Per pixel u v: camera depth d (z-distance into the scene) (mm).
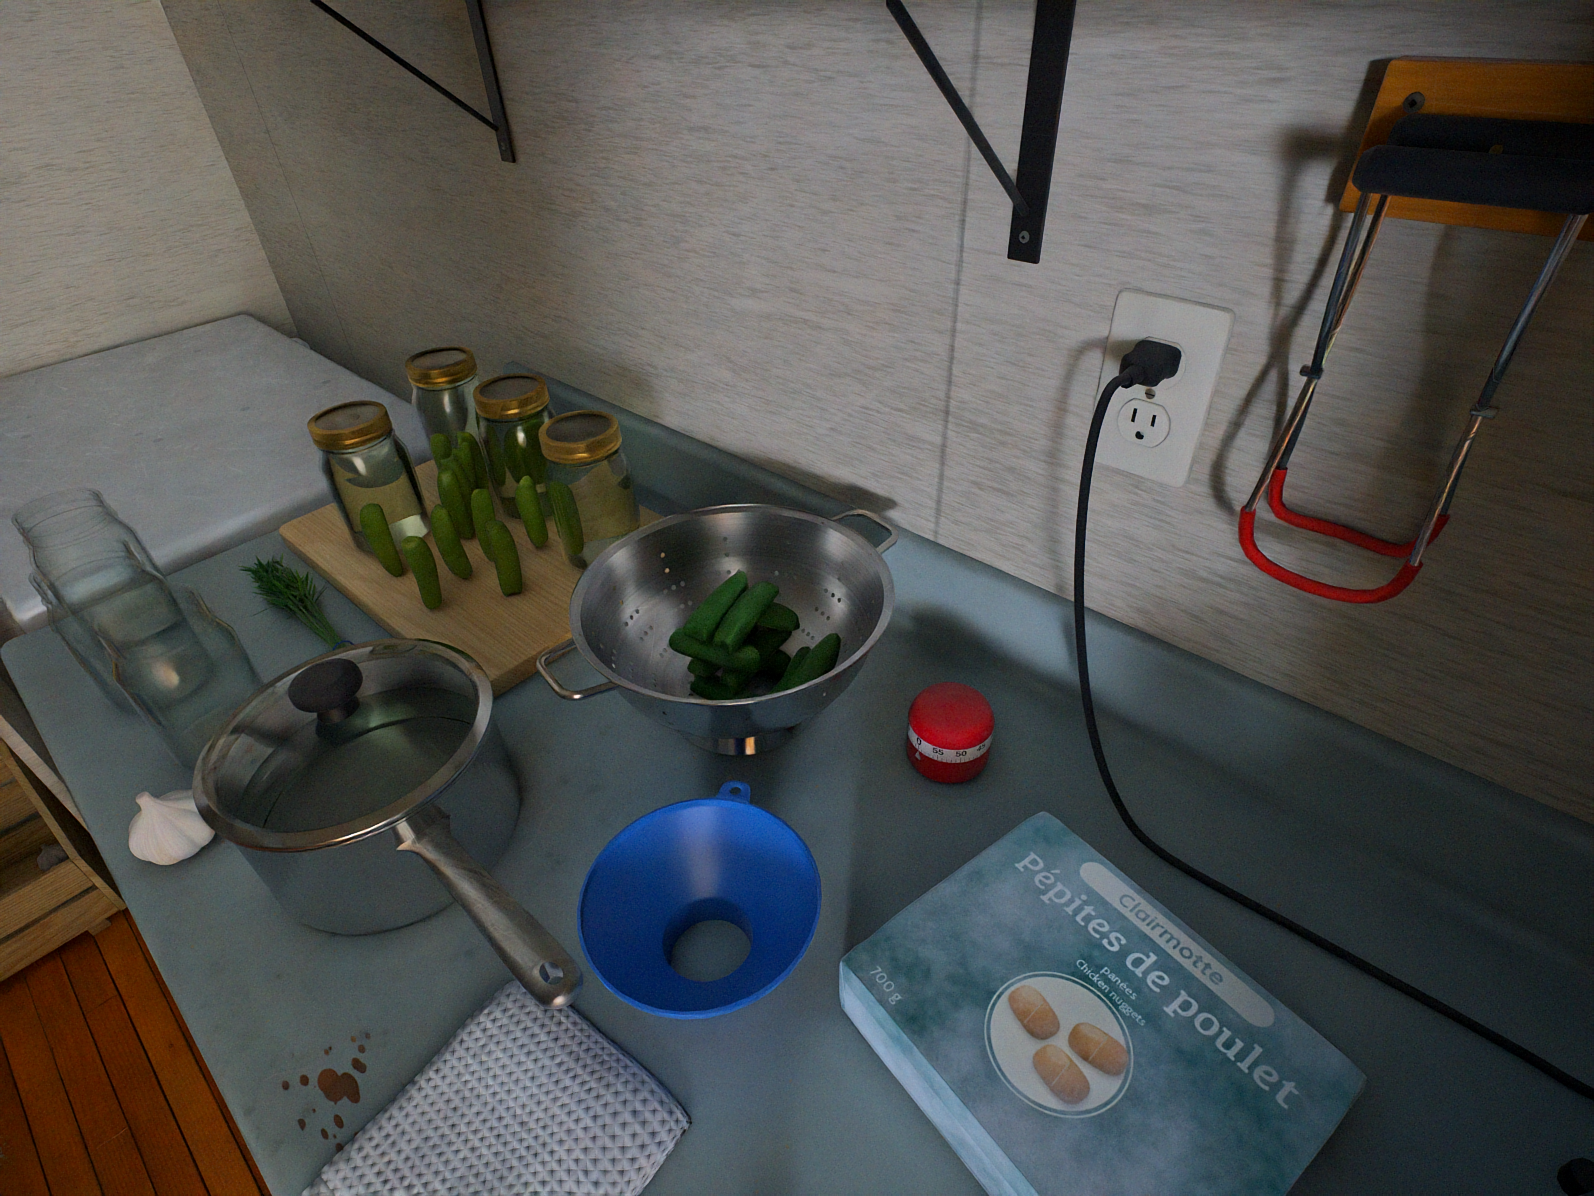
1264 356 468
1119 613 619
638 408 923
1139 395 522
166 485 1004
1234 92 419
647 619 696
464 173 934
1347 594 444
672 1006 442
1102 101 461
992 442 623
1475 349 403
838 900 547
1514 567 435
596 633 636
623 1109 445
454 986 511
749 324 739
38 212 1277
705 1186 423
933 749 596
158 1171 1198
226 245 1465
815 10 551
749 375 772
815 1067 466
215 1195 1171
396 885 515
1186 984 435
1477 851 502
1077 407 561
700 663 636
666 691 666
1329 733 532
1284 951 507
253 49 1144
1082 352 540
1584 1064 452
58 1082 1300
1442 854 518
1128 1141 380
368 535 783
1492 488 425
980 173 528
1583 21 332
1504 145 330
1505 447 414
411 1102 453
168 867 587
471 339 1118
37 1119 1259
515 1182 422
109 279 1369
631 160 740
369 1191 421
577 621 604
